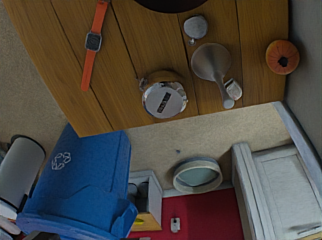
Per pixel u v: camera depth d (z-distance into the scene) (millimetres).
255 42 405
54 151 1290
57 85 490
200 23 375
